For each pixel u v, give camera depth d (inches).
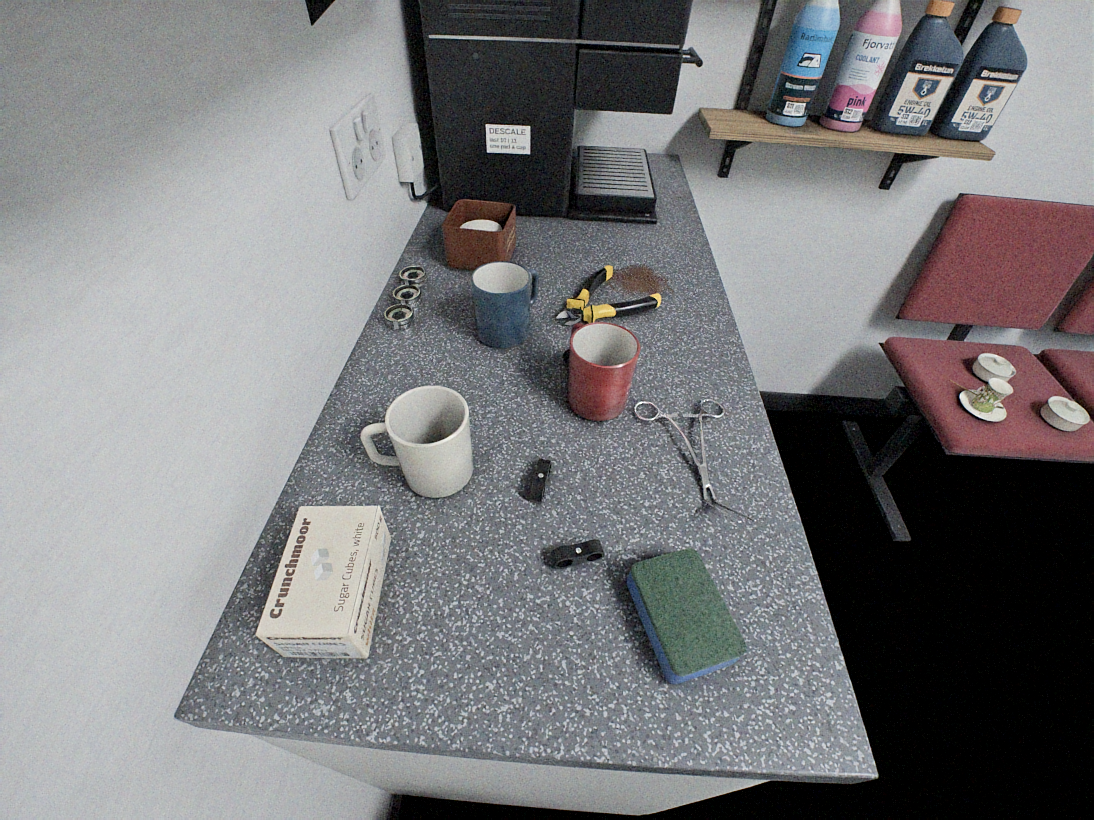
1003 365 50.71
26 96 9.20
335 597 14.72
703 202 51.15
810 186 49.06
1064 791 40.72
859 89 38.25
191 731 15.17
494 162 33.75
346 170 23.04
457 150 33.32
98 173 10.96
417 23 32.32
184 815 14.90
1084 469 65.79
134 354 12.40
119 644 12.35
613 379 20.72
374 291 28.57
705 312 28.93
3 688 9.45
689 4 26.65
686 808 40.29
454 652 15.85
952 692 46.50
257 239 17.23
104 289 11.39
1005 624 51.07
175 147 13.17
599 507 19.72
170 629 14.15
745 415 23.34
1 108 8.77
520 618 16.66
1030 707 45.48
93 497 11.44
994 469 65.55
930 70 37.24
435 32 28.39
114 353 11.80
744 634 16.42
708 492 20.32
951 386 50.96
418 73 33.41
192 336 14.43
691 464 21.29
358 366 25.06
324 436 21.88
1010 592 53.54
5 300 9.20
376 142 26.19
